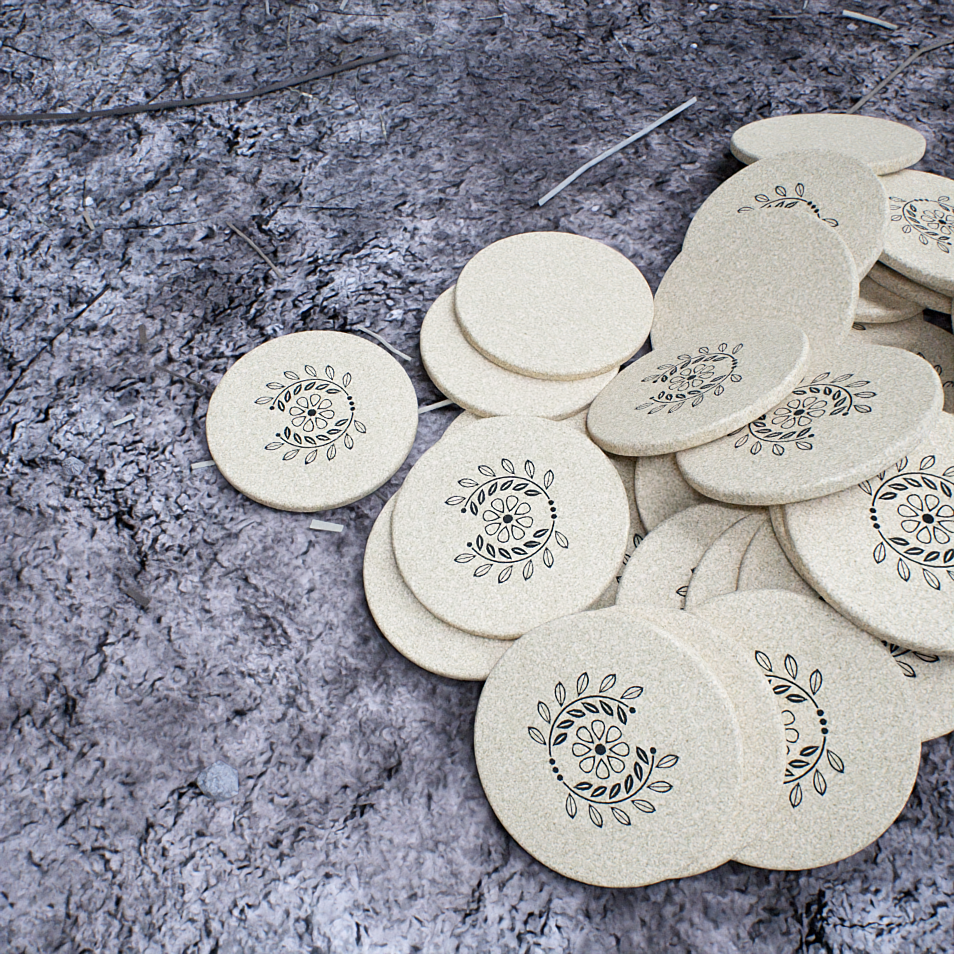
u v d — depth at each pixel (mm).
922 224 457
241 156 545
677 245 512
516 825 357
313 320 486
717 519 380
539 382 450
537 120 561
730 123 560
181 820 365
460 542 394
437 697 389
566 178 537
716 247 464
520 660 358
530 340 456
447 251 507
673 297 472
